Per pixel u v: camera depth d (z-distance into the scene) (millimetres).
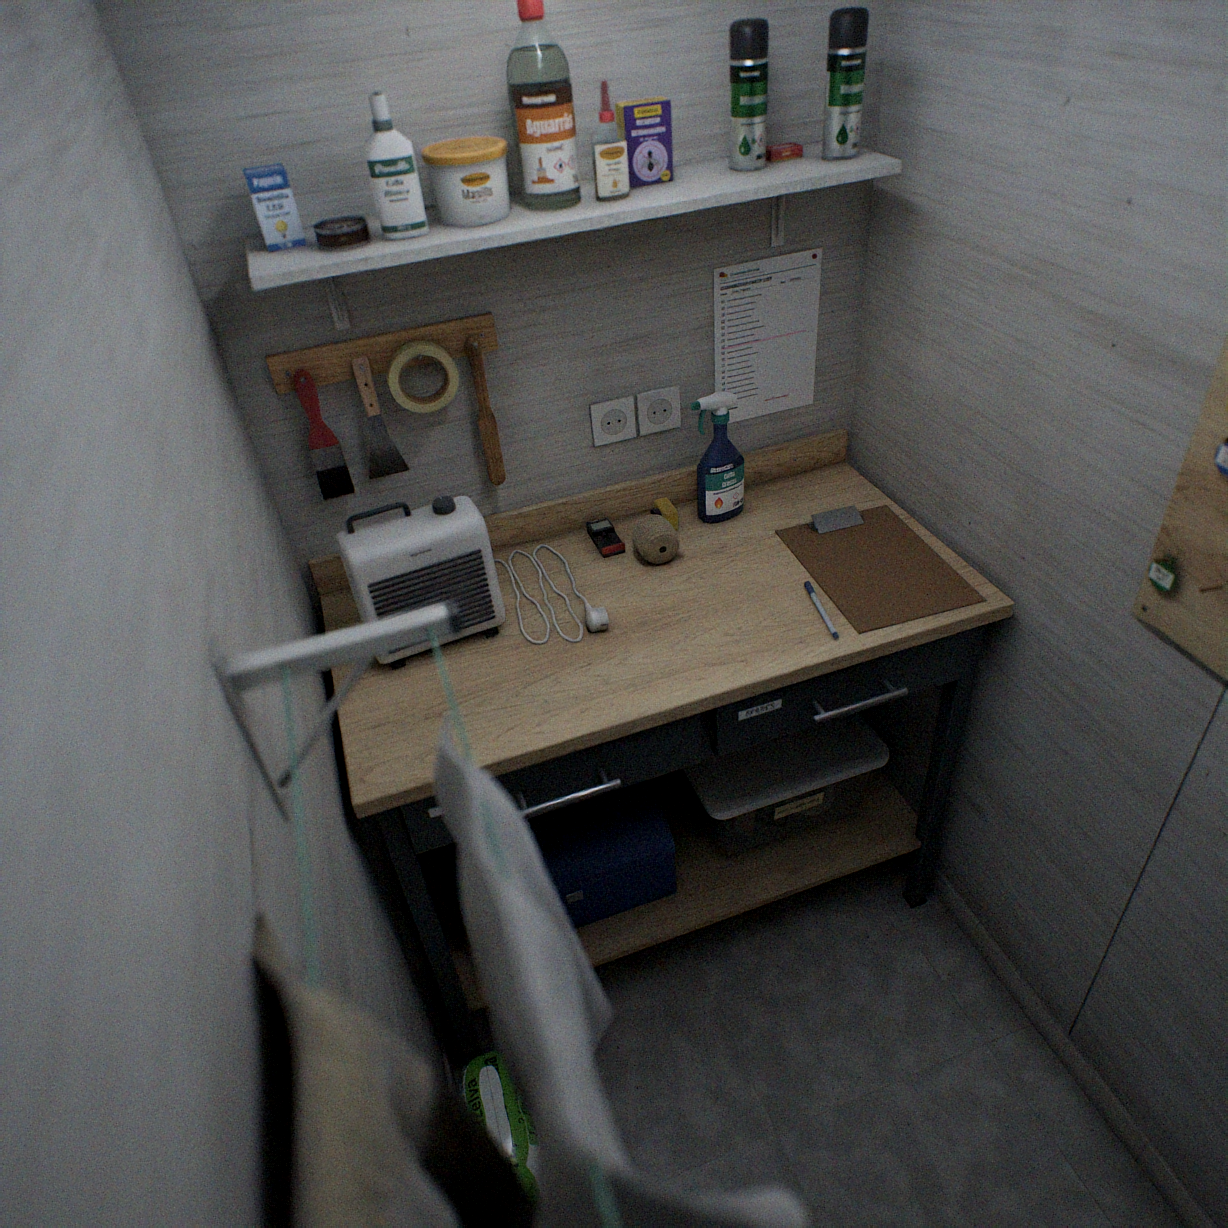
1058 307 1265
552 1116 477
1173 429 1141
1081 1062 1684
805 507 1767
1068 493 1341
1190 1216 1507
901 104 1465
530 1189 1487
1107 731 1397
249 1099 534
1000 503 1492
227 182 1270
